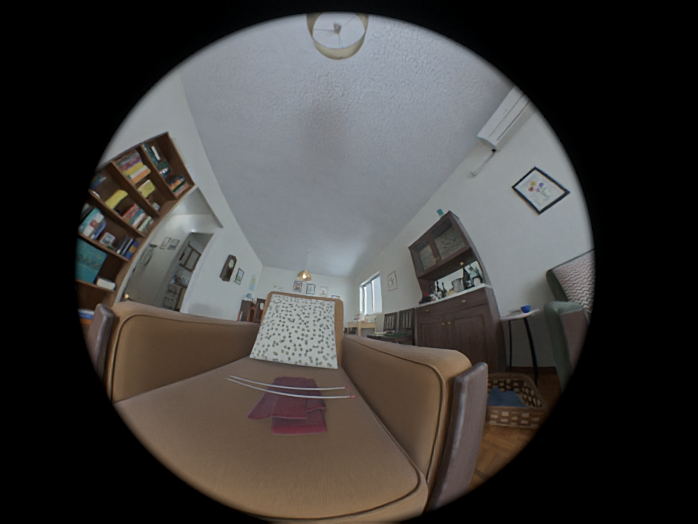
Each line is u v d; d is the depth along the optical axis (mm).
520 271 411
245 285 3270
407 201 1767
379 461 52
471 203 888
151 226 441
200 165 858
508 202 456
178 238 1508
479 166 626
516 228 428
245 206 1951
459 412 54
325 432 111
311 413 147
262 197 1819
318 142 1065
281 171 1417
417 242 1640
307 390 234
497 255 640
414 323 1649
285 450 64
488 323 492
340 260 3875
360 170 1412
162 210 541
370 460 55
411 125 718
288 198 1897
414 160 1111
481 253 824
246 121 665
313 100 593
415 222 2012
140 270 895
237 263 2708
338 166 1382
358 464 51
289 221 2429
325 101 609
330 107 671
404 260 2295
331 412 170
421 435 69
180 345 143
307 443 83
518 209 376
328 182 1631
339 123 841
